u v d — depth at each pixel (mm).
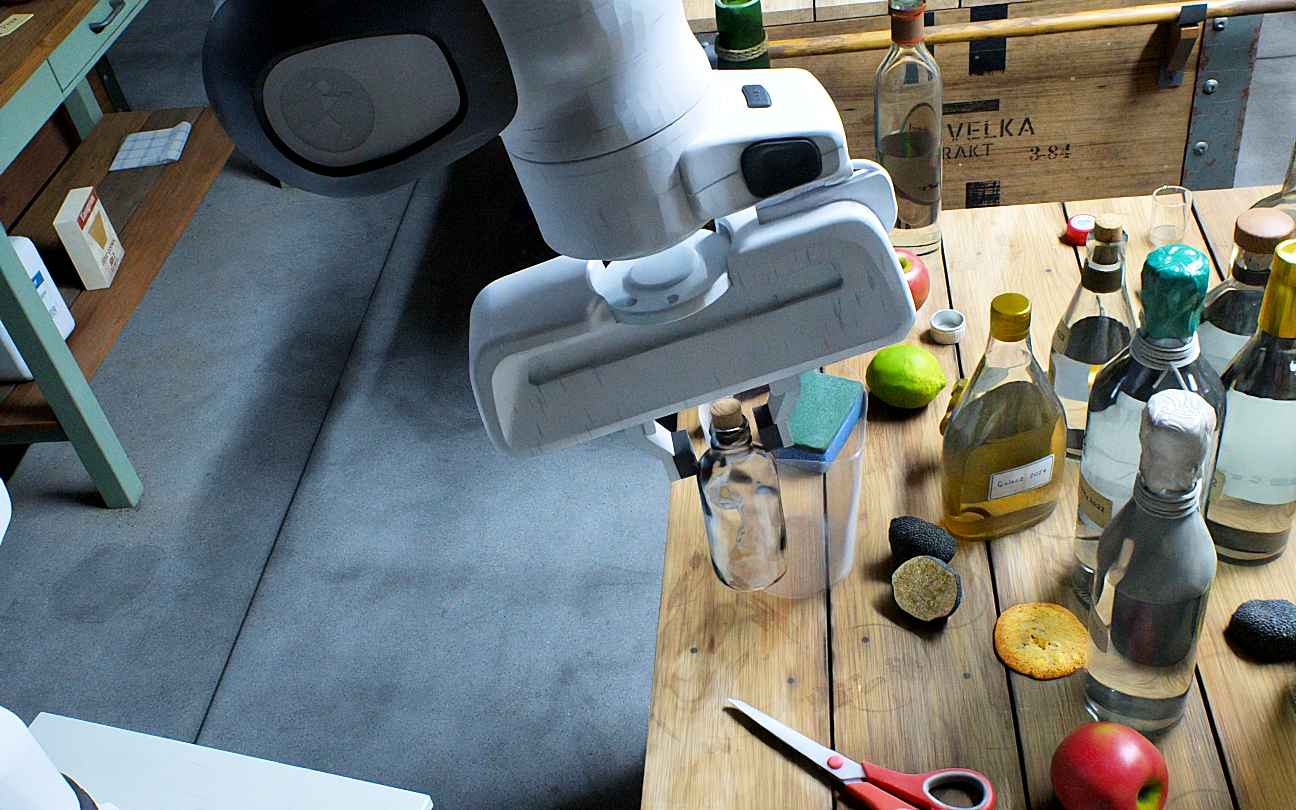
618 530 2341
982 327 1267
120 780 971
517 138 505
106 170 3159
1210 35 1828
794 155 516
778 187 523
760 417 632
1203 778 881
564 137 495
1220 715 915
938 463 1136
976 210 1417
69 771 983
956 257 1358
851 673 982
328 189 496
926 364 1159
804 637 1013
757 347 586
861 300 577
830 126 515
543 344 562
